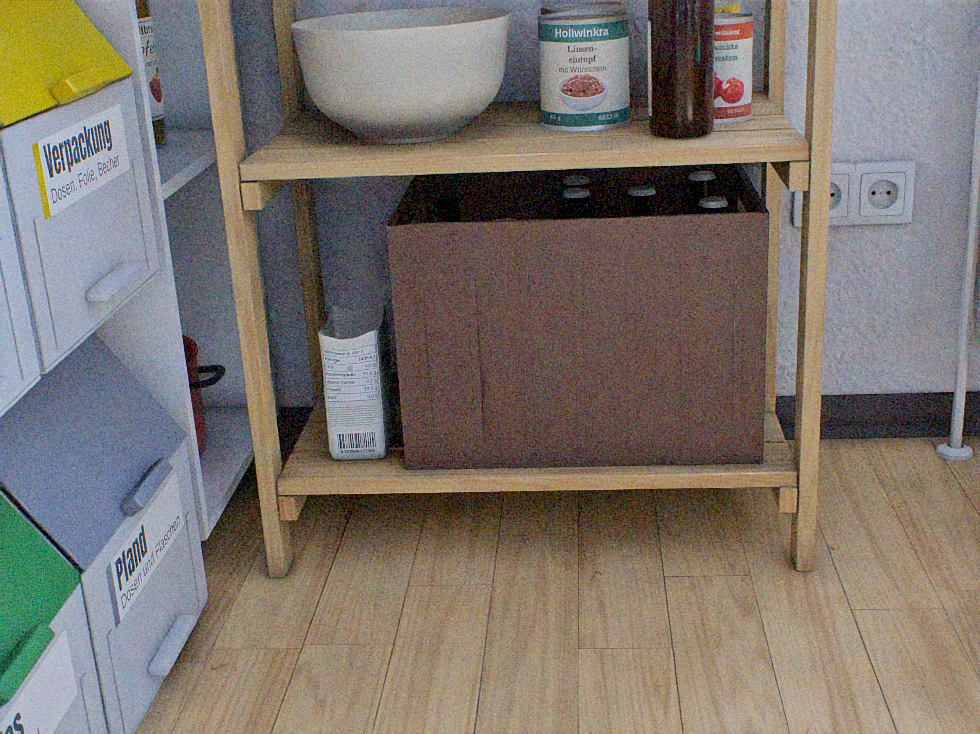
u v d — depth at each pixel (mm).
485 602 1418
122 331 1376
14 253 995
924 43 1601
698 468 1431
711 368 1399
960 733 1162
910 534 1513
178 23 1617
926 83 1618
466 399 1431
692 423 1423
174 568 1342
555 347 1403
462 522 1600
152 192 1320
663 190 1629
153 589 1280
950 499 1591
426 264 1379
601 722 1204
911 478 1652
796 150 1287
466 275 1381
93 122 1155
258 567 1519
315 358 1734
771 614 1365
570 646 1327
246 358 1399
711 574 1450
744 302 1371
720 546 1509
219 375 1582
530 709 1229
